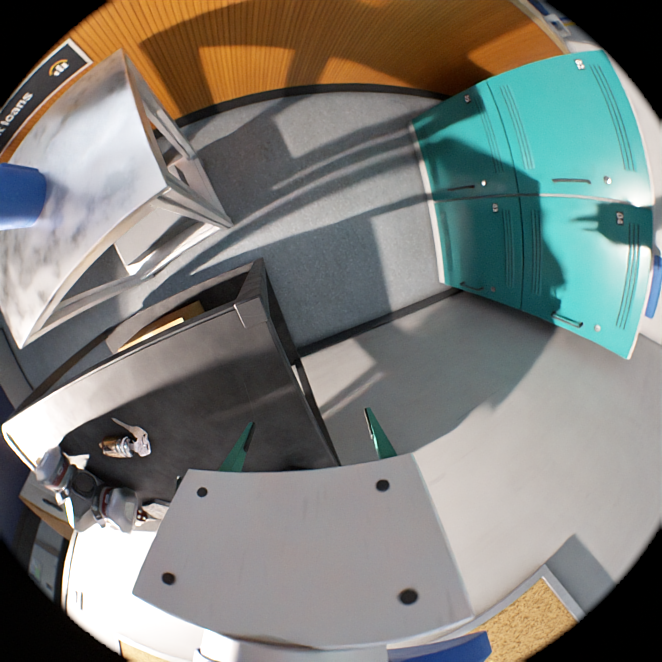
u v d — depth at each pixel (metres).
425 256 1.177
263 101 0.678
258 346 0.231
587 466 0.221
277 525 0.067
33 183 0.086
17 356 0.562
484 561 0.198
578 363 0.472
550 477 0.270
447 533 0.289
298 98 0.710
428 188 1.006
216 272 0.918
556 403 0.417
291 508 0.075
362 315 1.194
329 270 1.060
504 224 0.669
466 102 0.495
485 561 0.197
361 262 1.089
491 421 0.486
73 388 0.173
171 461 0.252
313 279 1.055
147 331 0.575
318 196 0.922
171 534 0.056
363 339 1.085
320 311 1.121
